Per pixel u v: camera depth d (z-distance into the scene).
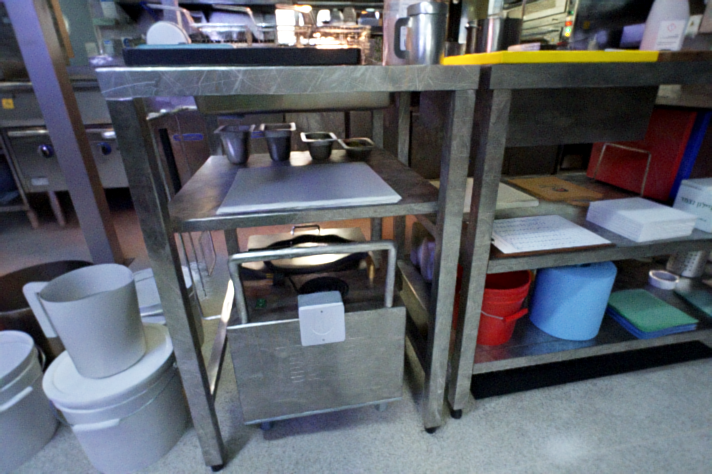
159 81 0.550
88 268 1.307
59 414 1.066
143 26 4.723
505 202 1.140
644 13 3.981
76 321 0.762
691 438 0.966
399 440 0.974
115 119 0.561
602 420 1.020
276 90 0.584
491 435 0.983
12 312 1.021
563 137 0.937
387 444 0.964
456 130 0.664
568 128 0.929
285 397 0.885
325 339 0.715
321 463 0.919
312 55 0.595
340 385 0.901
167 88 0.556
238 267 0.714
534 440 0.968
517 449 0.945
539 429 0.997
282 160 1.128
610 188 1.323
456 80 0.628
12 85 2.004
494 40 2.352
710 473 0.882
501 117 0.699
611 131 0.955
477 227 0.786
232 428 1.014
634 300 1.150
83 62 4.784
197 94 0.566
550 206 1.155
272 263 1.140
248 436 0.991
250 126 1.188
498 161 0.734
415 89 0.621
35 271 1.281
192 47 0.584
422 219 1.115
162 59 0.561
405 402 1.086
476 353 0.984
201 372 0.781
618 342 1.017
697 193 0.966
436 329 0.842
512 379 1.135
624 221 0.932
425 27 0.625
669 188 1.133
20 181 2.231
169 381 0.895
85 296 0.888
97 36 4.670
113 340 0.815
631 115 0.947
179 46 0.580
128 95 0.550
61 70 1.529
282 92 0.586
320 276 0.974
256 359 0.825
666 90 3.495
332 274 0.983
